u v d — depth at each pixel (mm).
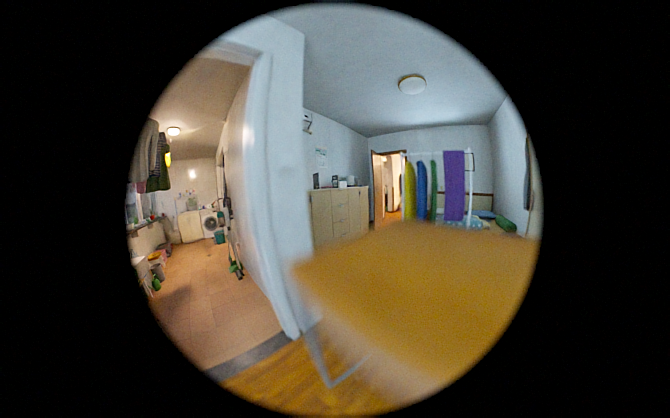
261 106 551
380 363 86
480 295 104
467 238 274
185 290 1049
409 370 59
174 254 1920
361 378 475
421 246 285
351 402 316
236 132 1122
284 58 571
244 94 931
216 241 2728
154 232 1683
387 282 186
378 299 155
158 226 1969
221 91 1054
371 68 1104
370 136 3643
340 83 1422
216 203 3772
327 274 222
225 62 653
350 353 679
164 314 555
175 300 818
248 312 1022
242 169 1014
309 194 1757
